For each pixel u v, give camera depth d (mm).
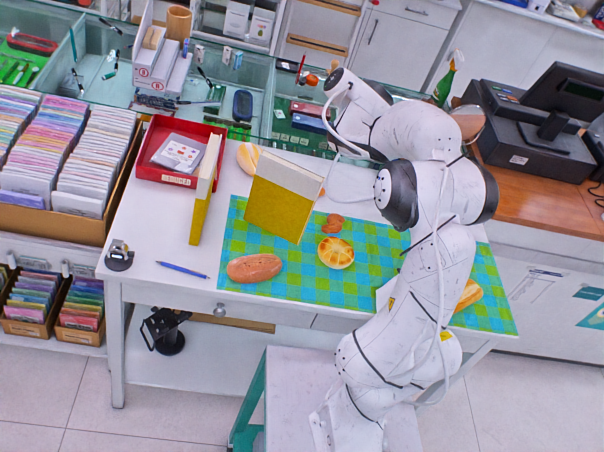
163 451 1745
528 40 3301
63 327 1713
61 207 1287
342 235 1464
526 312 2084
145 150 1489
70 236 1337
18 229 1319
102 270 1187
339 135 1150
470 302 1371
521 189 1775
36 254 1360
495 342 1428
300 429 1164
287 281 1302
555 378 2395
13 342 1734
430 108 885
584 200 1833
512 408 2222
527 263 1848
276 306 1272
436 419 2093
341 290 1327
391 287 1344
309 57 3301
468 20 3210
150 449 1739
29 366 1820
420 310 838
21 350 1851
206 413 1872
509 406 2225
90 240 1347
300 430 1162
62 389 1797
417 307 838
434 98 2033
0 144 1325
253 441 1631
